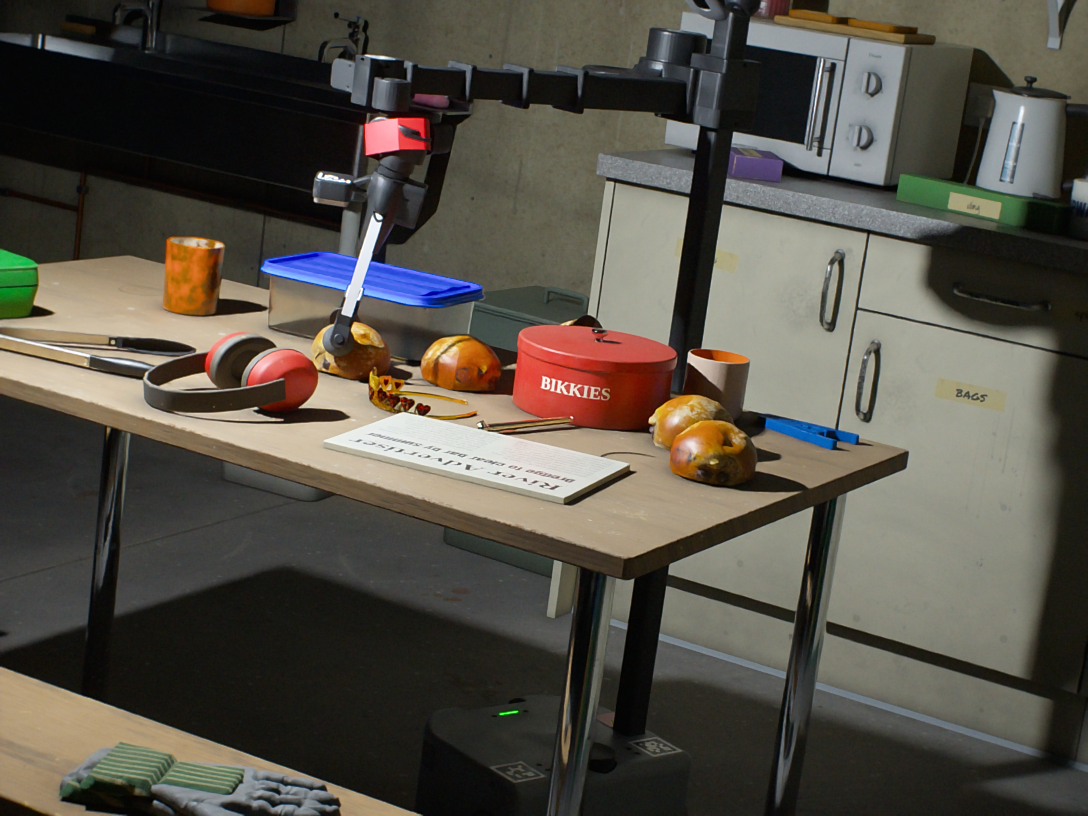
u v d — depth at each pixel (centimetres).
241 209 539.5
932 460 396.4
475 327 467.0
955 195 399.0
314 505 495.4
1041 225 388.6
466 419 270.9
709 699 406.6
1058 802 379.6
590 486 245.5
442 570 461.2
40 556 435.7
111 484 343.9
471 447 254.4
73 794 217.9
